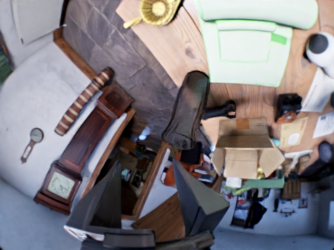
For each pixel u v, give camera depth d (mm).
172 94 1383
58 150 995
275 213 1844
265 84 205
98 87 1233
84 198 55
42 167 769
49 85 926
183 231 1421
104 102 1375
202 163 2101
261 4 59
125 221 1491
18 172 467
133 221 1610
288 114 191
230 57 198
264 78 195
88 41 987
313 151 246
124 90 1625
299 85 147
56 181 771
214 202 59
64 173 846
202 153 2136
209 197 64
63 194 789
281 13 52
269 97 227
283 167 396
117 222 71
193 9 143
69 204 803
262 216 1945
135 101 1803
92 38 941
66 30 833
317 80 99
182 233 1398
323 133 160
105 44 1001
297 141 272
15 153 488
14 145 492
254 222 2012
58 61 989
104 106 1376
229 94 286
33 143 715
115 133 1698
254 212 2194
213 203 58
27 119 680
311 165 1169
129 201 3236
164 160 2526
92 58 1238
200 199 63
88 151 1177
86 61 1318
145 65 1138
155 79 1267
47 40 717
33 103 750
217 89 291
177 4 131
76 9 575
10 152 426
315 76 99
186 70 279
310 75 109
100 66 1340
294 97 157
